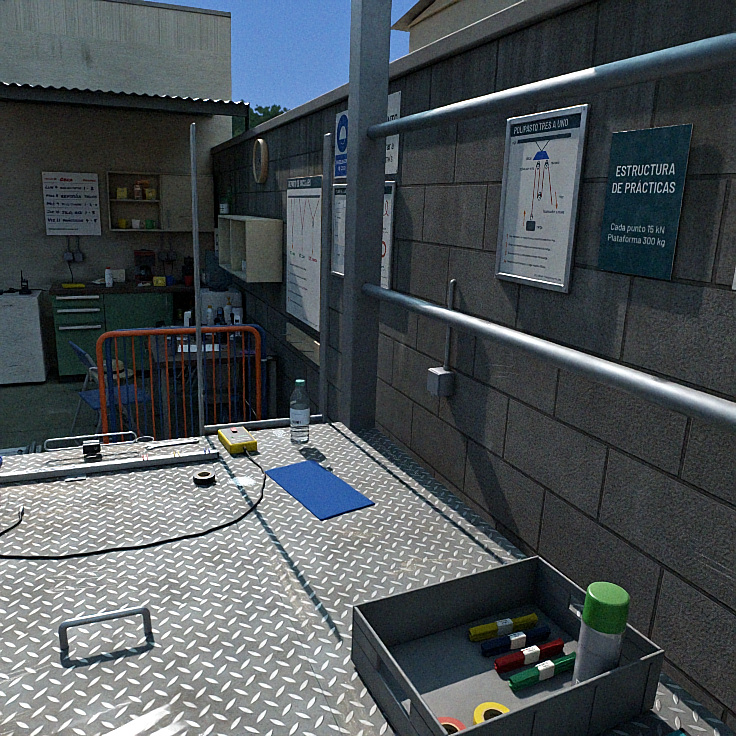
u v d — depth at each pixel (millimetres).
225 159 5714
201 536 1448
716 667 1186
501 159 1742
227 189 5665
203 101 4887
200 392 2062
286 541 1441
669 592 1285
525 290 1681
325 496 1668
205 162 6340
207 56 6100
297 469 1830
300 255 3573
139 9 5771
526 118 1606
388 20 1879
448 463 2142
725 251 1119
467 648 1085
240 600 1206
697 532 1213
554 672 1022
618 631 907
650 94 1249
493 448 1876
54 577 1264
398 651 1072
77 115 5792
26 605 1171
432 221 2138
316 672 1036
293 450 1979
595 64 1383
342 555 1392
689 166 1177
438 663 1046
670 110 1207
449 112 1471
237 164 5209
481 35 1746
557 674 1028
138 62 5879
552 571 1156
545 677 1014
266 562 1353
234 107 4647
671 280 1235
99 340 3310
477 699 969
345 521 1544
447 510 1619
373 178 1986
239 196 5211
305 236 3459
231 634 1108
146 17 5810
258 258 3952
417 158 2209
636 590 1371
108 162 5994
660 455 1288
